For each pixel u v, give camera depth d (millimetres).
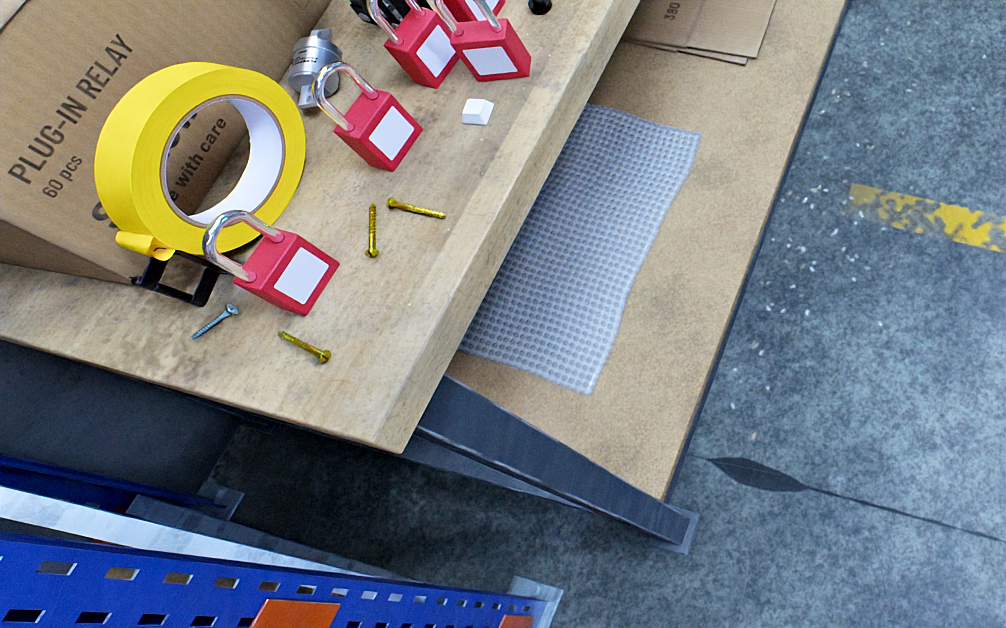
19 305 518
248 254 534
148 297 520
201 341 506
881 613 1226
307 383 493
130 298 520
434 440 619
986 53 1733
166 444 1241
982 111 1662
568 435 1160
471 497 1309
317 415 483
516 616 1134
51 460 1084
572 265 1286
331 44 590
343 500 1308
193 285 524
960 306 1460
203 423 1295
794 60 1478
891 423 1362
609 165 1374
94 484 1139
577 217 1327
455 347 535
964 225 1537
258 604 680
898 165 1602
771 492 1310
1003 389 1388
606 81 1458
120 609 561
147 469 1220
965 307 1459
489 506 1302
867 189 1576
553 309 1251
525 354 1217
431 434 583
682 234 1311
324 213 548
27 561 495
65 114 461
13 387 1022
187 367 498
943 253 1510
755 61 1478
